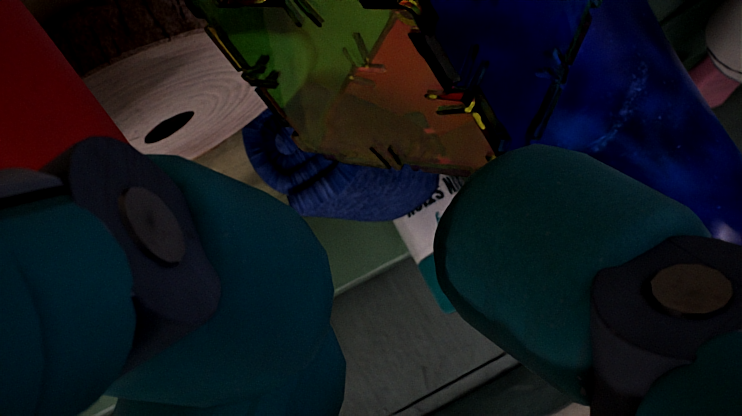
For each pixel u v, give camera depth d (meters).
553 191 0.102
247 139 0.446
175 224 0.085
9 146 0.173
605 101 0.359
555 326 0.097
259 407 0.099
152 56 0.310
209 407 0.099
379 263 0.662
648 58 0.365
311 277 0.098
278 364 0.097
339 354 0.107
